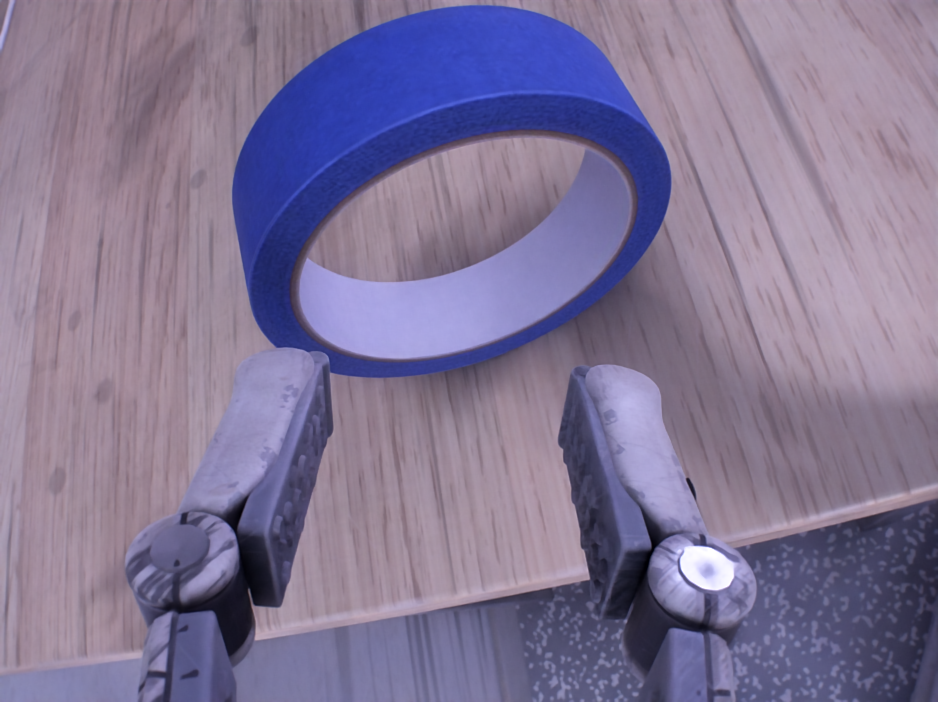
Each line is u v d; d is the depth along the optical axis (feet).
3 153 1.279
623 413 0.306
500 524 0.598
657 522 0.256
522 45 0.382
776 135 0.585
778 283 0.550
